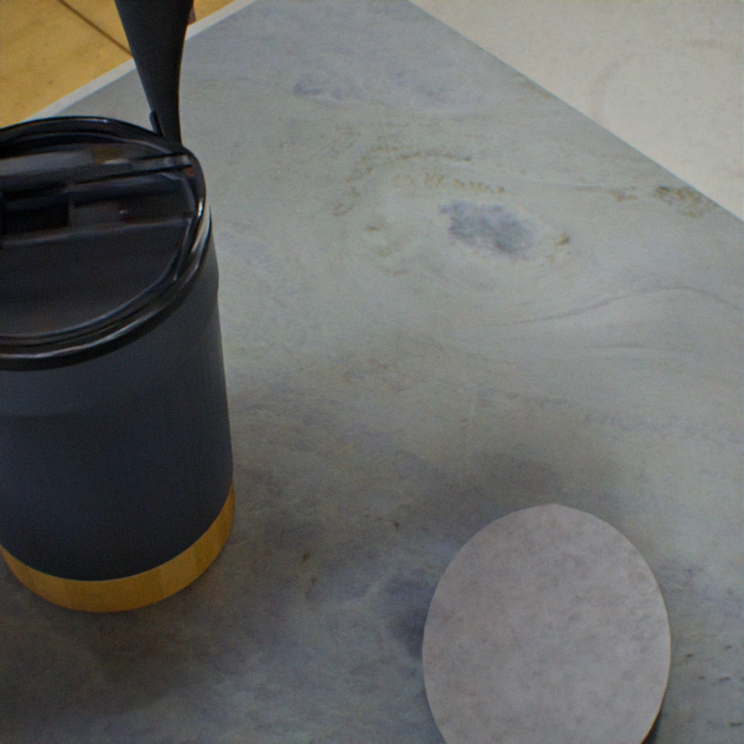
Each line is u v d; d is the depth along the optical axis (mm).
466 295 617
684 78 689
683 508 554
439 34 710
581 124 671
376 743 507
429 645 519
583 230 634
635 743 494
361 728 510
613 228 634
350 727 511
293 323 613
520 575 535
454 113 679
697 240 628
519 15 719
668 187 646
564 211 641
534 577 534
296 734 510
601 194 646
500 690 511
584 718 503
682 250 625
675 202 641
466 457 572
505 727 503
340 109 684
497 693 510
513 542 541
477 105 681
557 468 567
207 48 713
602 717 502
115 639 535
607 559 535
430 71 695
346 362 601
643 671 510
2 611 543
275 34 716
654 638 516
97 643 534
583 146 663
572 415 580
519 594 531
